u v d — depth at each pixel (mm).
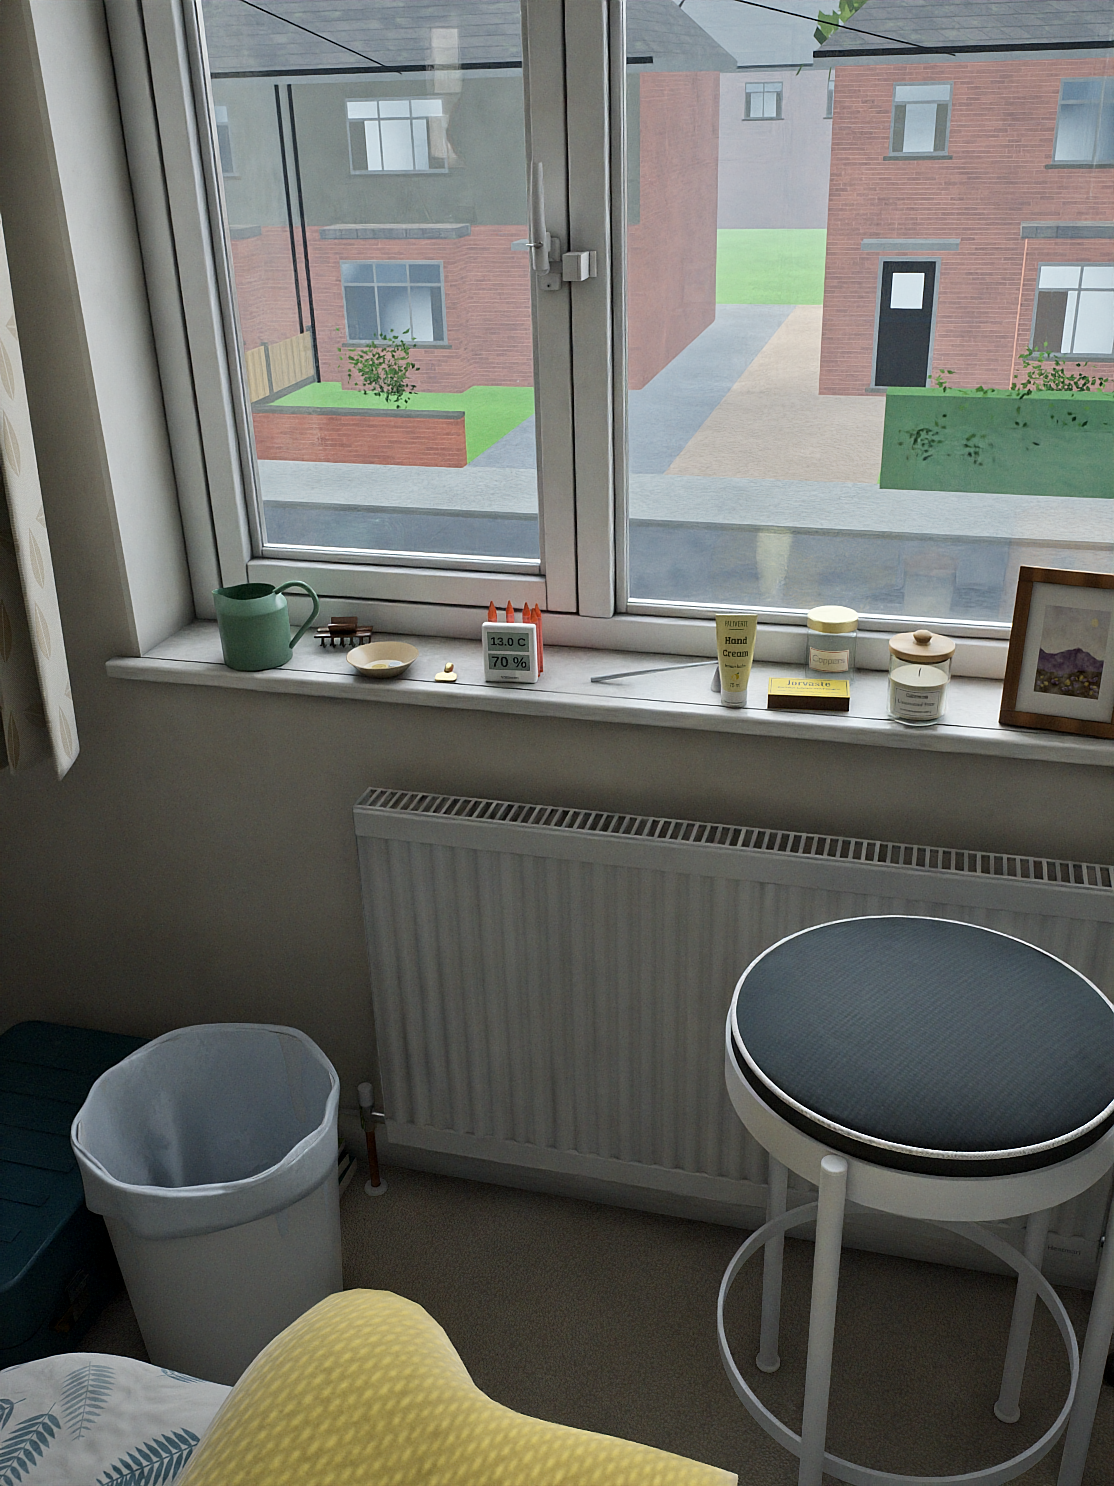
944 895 1760
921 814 1830
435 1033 2091
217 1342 1859
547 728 1926
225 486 2086
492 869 1938
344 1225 2233
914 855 1787
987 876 1737
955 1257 2113
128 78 1856
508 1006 2030
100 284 1878
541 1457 1096
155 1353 1923
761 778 1870
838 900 1809
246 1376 1138
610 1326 2037
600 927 1925
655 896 1884
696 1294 2086
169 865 2221
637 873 1877
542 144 1754
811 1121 1349
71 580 2035
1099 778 1743
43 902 2331
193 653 2065
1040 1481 1793
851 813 1857
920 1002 1455
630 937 1922
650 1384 1944
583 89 1710
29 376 1909
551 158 1759
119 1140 1956
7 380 1721
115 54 1847
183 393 2034
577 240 1790
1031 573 1707
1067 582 1693
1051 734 1735
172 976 2324
